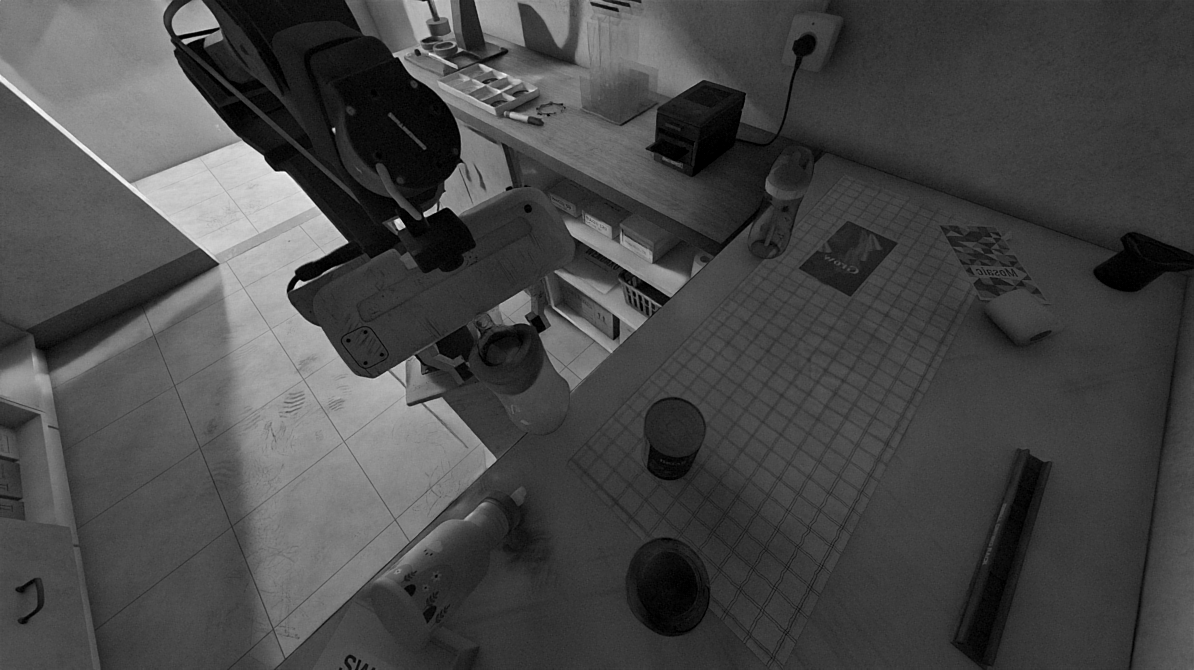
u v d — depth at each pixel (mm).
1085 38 560
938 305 616
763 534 440
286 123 433
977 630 380
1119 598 392
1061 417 503
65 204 1627
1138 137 581
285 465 1433
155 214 1833
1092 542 421
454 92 1144
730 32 878
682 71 1014
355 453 1447
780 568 420
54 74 2220
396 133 205
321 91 201
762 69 879
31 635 982
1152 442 479
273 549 1269
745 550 431
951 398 525
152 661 1114
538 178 1217
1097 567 408
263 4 204
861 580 411
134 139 2556
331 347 1743
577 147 951
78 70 2269
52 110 2277
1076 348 560
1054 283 632
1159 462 469
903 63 709
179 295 1985
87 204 1669
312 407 1569
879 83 751
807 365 564
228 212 2393
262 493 1377
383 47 197
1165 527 417
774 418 519
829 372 556
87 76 2301
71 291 1772
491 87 1134
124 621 1174
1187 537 393
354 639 354
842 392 537
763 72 881
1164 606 373
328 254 268
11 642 943
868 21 707
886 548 427
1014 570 401
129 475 1440
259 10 203
